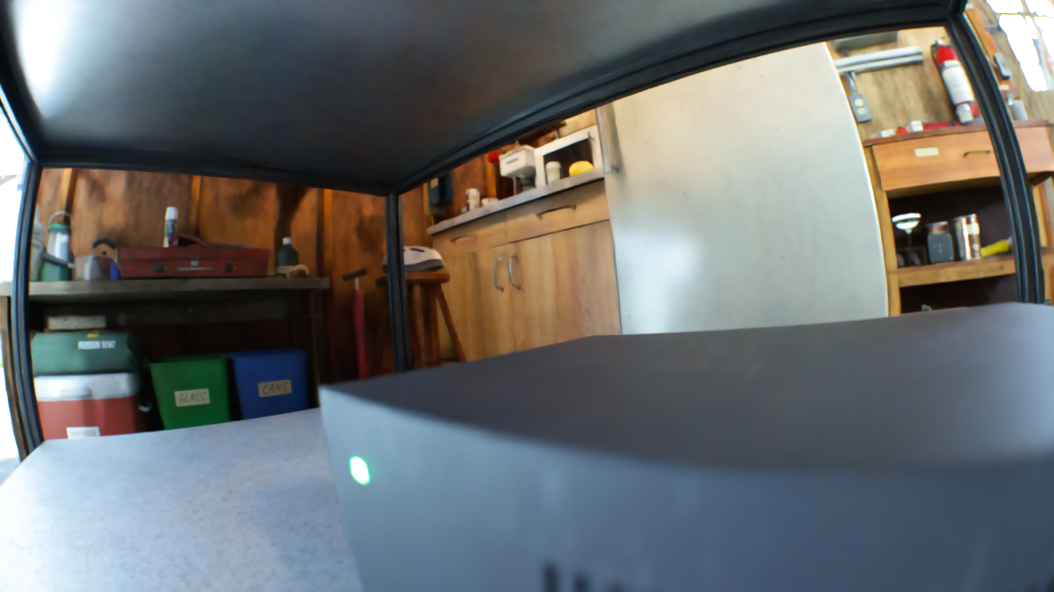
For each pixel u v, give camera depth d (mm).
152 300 956
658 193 953
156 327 1062
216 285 907
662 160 939
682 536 65
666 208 940
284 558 253
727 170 822
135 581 146
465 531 110
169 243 889
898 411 61
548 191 1387
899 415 59
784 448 64
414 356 1718
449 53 522
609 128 1043
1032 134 339
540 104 706
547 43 517
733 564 57
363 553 170
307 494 393
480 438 103
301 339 1337
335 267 1686
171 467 399
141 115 431
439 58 531
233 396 1275
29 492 155
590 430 98
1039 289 168
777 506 53
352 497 169
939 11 214
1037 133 318
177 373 807
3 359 339
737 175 806
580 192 1323
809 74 648
